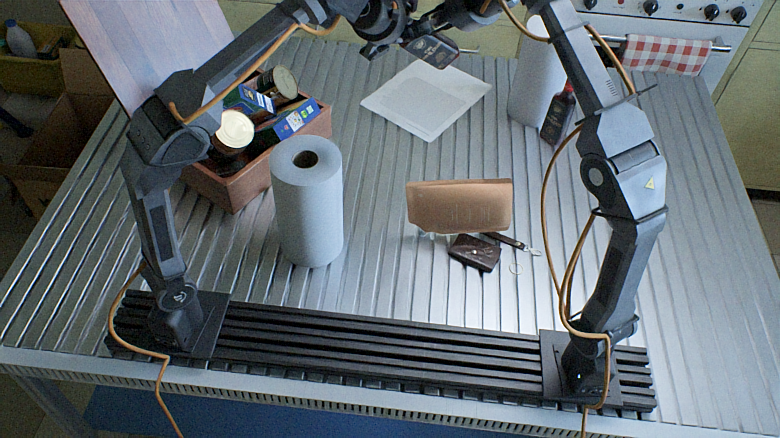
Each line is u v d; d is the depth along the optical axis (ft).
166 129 2.427
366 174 4.415
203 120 2.447
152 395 4.962
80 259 3.831
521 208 4.269
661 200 2.516
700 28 5.838
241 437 4.775
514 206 4.282
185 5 4.327
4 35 8.372
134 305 3.542
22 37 8.197
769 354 3.613
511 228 4.199
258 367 3.416
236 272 3.819
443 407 3.324
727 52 5.788
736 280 3.950
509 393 3.343
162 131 2.435
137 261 3.873
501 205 3.783
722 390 3.452
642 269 2.721
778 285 3.939
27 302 3.618
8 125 7.997
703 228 4.224
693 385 3.466
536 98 4.618
